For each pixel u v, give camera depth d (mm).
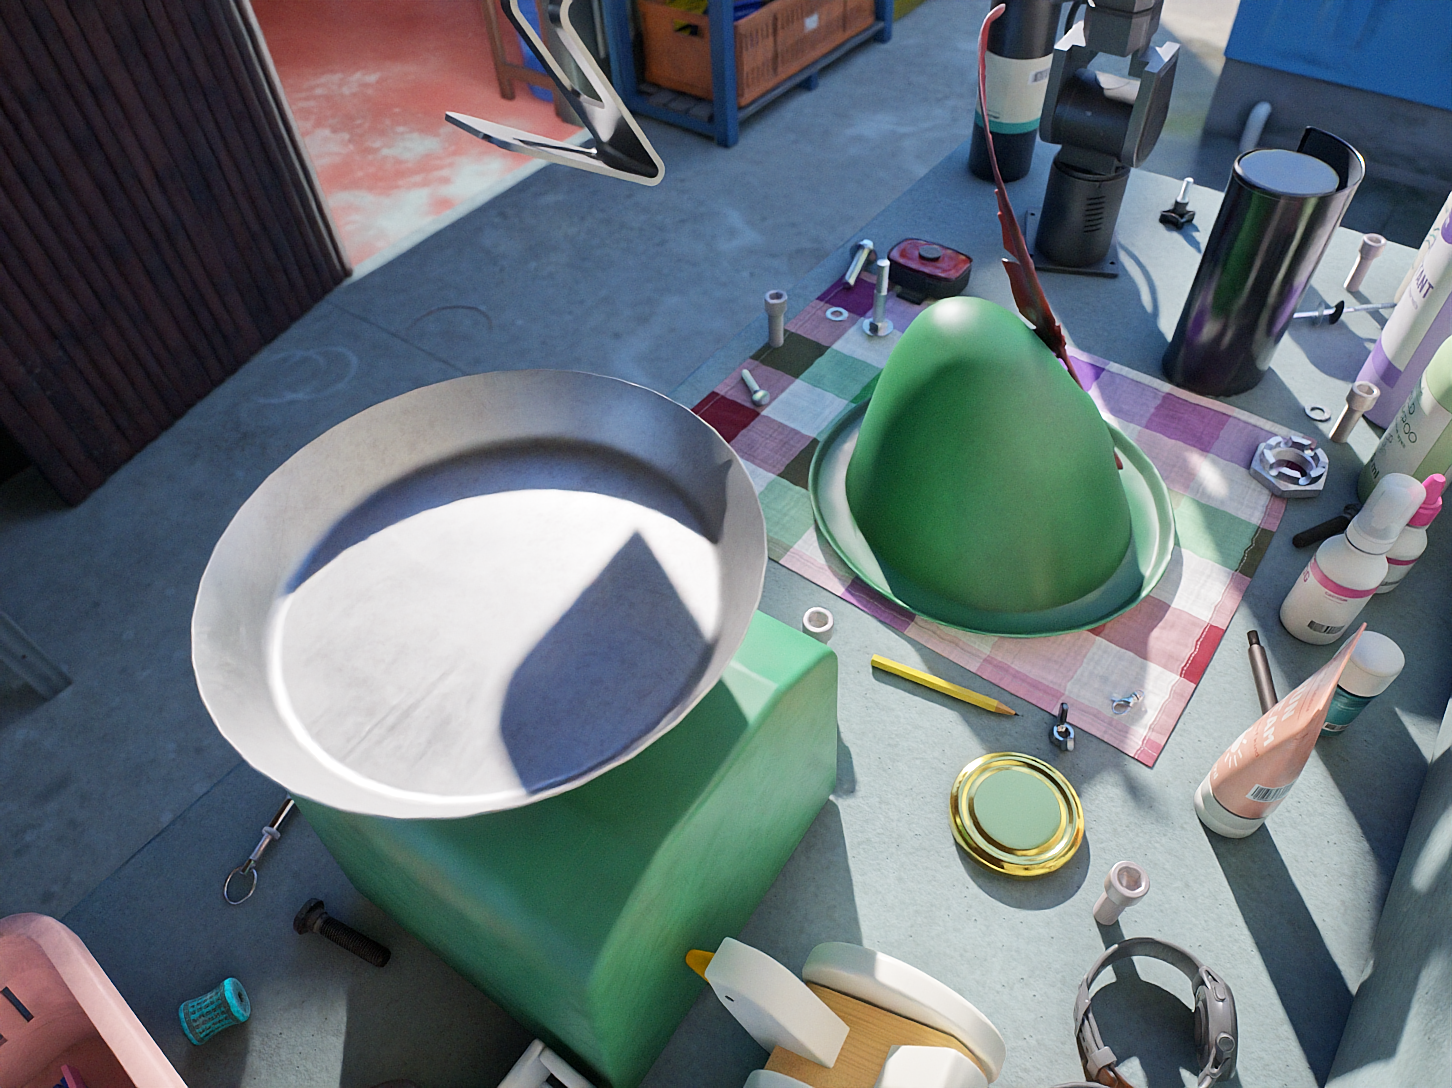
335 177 2743
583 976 314
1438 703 531
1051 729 531
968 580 577
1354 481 645
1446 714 514
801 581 613
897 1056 360
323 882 497
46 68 1585
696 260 2356
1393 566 560
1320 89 2420
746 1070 429
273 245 2137
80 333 1786
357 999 458
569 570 356
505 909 328
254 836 516
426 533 373
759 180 2598
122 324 1859
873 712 548
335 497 379
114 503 1900
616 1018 348
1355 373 717
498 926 331
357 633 342
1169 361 718
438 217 2560
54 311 1729
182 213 1906
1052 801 495
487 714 317
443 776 303
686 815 326
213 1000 441
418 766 306
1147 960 451
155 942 480
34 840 1425
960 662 565
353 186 2701
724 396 733
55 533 1853
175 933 483
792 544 632
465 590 353
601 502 379
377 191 2674
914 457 574
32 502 1915
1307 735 403
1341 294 782
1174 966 439
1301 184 589
